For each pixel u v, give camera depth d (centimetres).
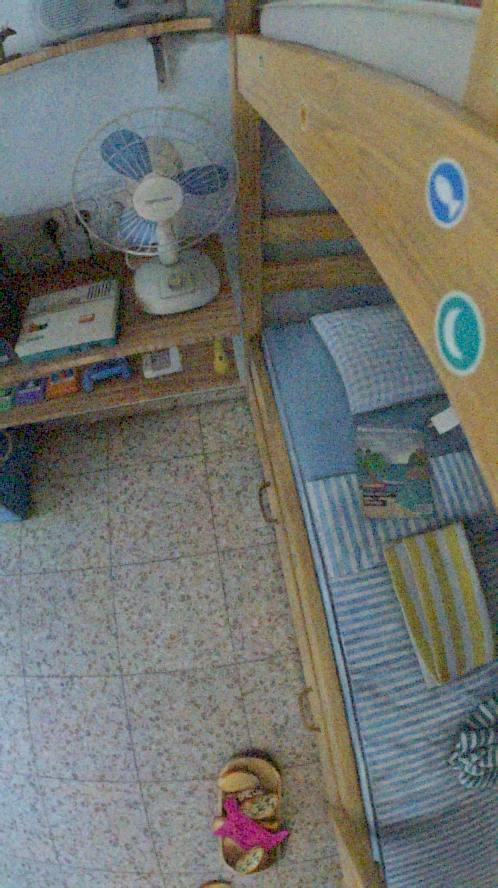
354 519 86.7
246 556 134.0
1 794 86.9
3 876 66.5
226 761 99.8
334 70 20.8
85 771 95.9
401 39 16.3
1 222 76.6
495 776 53.5
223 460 152.1
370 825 57.1
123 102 59.5
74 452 155.5
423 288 20.1
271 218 88.4
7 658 114.4
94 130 63.6
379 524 86.0
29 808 85.7
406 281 21.8
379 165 20.5
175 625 122.7
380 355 97.9
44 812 85.7
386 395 95.3
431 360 21.1
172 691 111.7
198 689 112.1
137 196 53.2
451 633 71.2
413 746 61.6
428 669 68.3
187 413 162.9
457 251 16.0
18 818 82.7
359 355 99.3
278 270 103.8
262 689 111.9
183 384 108.1
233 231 96.3
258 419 129.3
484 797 52.7
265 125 70.2
